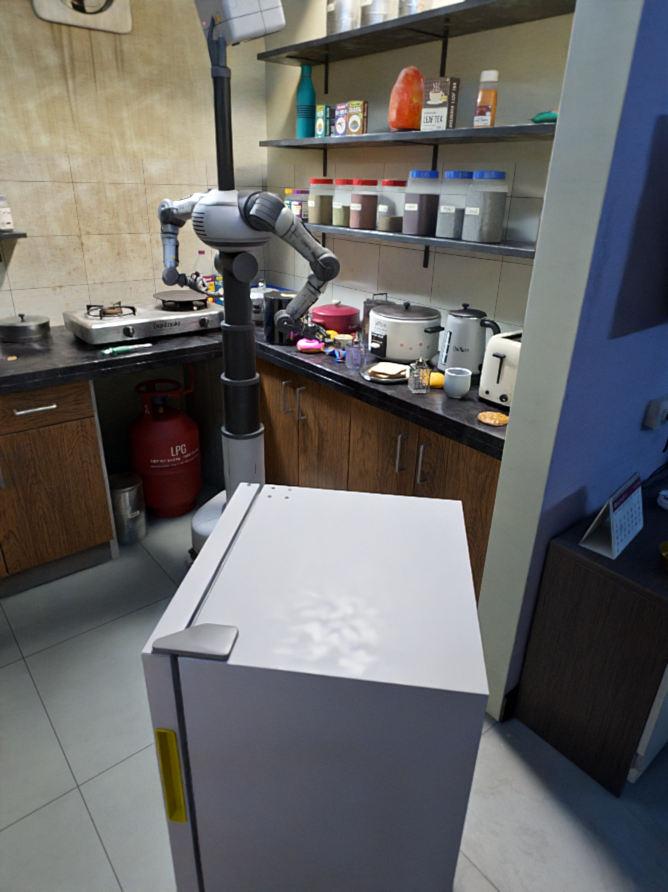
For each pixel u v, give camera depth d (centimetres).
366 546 99.0
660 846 137.2
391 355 201.2
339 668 73.9
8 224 213.6
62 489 209.0
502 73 177.3
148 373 278.1
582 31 105.7
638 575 132.2
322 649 76.9
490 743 161.4
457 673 73.7
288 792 83.2
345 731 76.6
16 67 206.9
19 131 213.8
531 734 164.4
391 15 189.2
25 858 131.1
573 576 141.8
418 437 174.5
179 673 78.3
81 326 210.8
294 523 105.1
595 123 107.8
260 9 154.5
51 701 170.3
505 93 178.1
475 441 154.2
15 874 128.0
